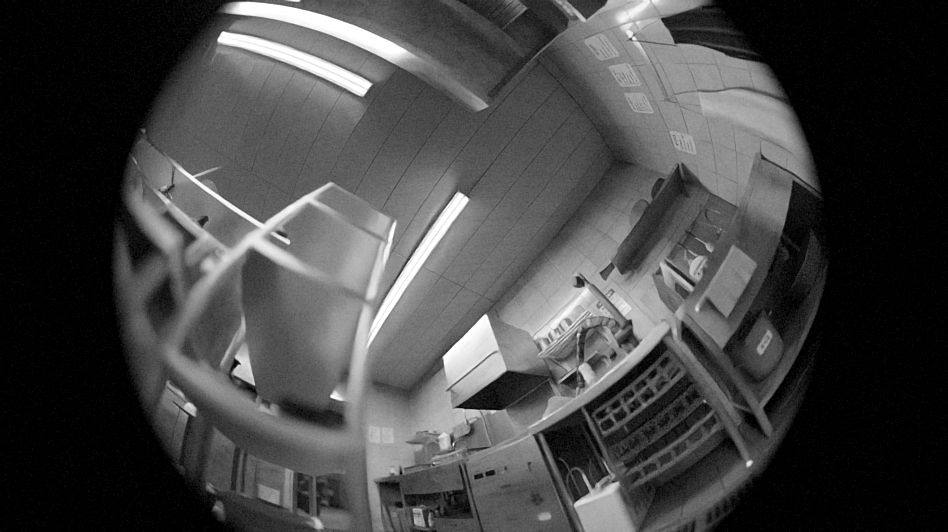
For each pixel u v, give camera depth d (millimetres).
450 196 1975
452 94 1225
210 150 907
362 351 433
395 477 1520
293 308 508
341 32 707
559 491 633
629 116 1240
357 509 152
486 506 797
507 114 1655
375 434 2451
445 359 1936
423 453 2387
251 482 498
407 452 2490
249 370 1738
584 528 374
